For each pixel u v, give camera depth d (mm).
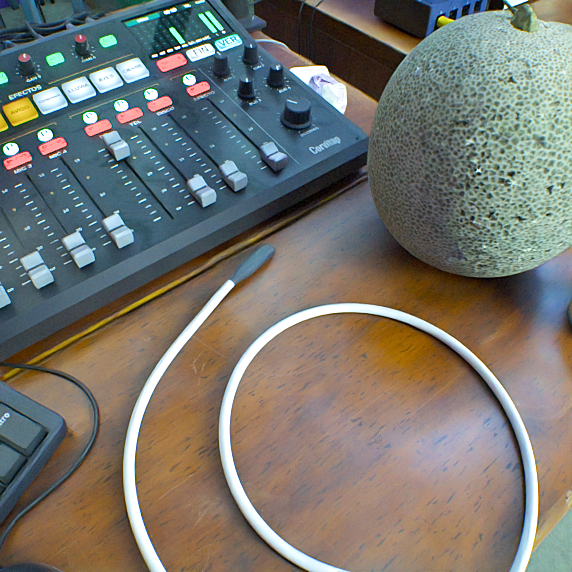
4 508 277
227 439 305
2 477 279
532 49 274
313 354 351
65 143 421
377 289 388
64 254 362
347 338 359
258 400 329
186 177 413
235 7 640
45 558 269
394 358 349
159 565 262
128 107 456
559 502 287
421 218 319
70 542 275
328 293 385
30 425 298
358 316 371
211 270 399
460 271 348
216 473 300
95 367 345
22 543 274
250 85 466
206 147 435
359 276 396
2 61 455
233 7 640
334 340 358
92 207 388
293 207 447
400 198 324
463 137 280
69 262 359
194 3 535
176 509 287
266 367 344
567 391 332
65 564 268
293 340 358
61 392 333
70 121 441
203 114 458
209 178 415
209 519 283
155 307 377
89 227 377
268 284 391
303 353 351
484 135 275
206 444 311
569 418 320
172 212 391
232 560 270
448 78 285
